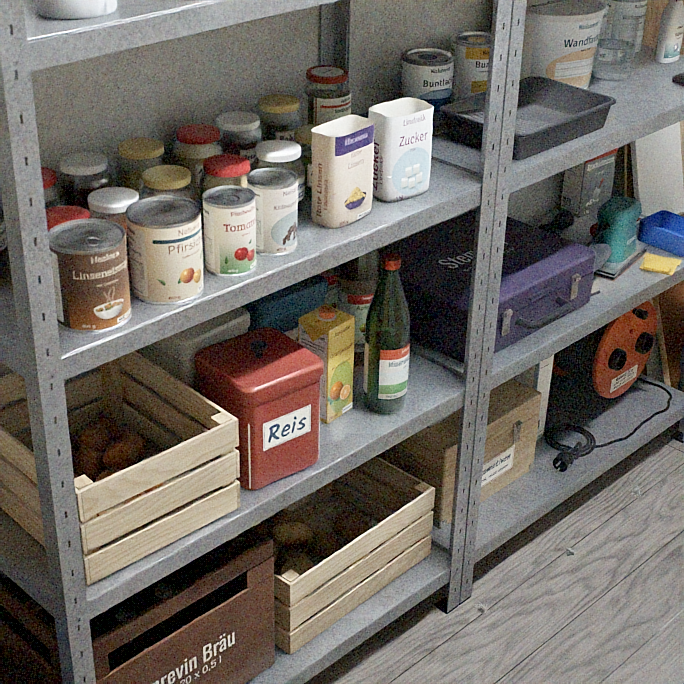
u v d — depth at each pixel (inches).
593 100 91.40
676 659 94.92
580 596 100.98
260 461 76.34
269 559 81.73
